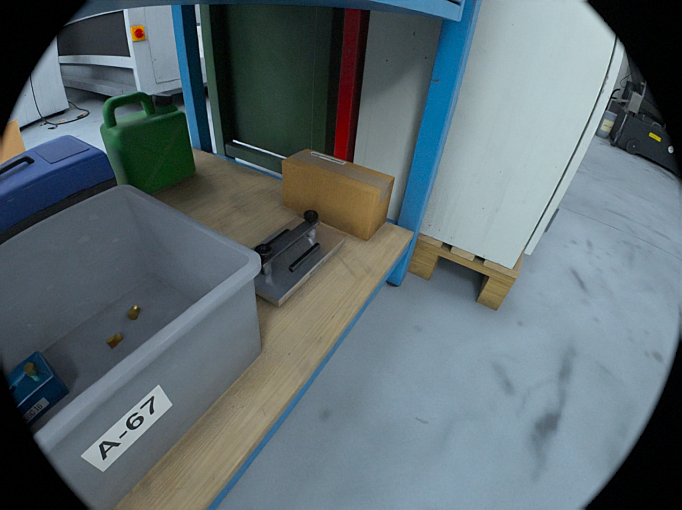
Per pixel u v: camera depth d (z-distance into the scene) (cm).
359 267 61.1
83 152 53.1
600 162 195.4
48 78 170.8
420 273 88.8
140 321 46.6
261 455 51.2
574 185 155.7
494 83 55.2
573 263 101.2
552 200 60.3
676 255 113.2
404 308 80.2
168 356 27.6
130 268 50.1
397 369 66.5
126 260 48.9
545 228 64.0
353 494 47.6
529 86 52.3
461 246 77.2
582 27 42.4
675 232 130.4
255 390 40.5
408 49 60.1
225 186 82.0
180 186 80.4
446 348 71.5
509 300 85.2
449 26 47.4
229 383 39.7
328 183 64.9
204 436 35.3
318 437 54.5
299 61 82.8
